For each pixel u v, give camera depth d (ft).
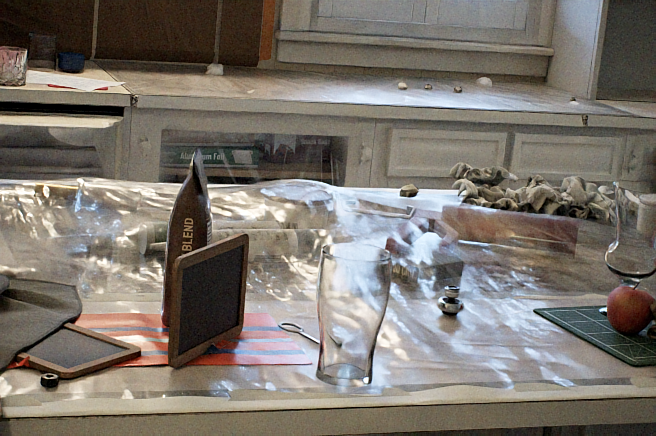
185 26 13.892
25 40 13.422
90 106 12.098
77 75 12.567
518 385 5.402
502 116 12.932
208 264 5.329
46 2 13.339
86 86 11.850
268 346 5.576
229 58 14.086
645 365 5.788
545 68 15.249
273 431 4.921
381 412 5.042
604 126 13.308
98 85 11.970
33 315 5.547
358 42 14.364
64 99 11.589
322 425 4.978
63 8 13.464
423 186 12.961
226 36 14.022
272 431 4.919
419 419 5.100
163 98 11.859
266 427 4.908
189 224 5.571
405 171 12.785
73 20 13.524
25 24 13.364
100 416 4.711
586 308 6.542
